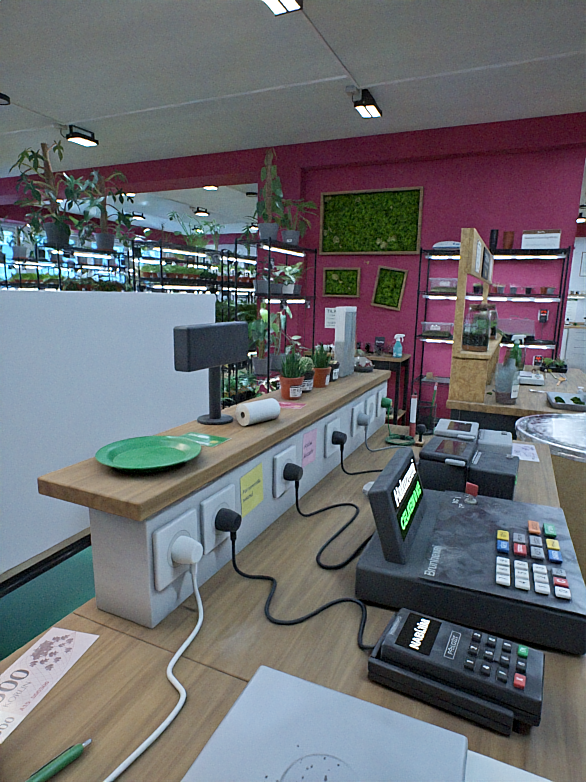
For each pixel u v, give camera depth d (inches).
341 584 28.90
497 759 18.05
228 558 30.94
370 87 134.74
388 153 175.17
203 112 157.90
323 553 32.37
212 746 15.57
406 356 182.40
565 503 60.29
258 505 34.07
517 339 134.13
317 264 199.39
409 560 27.17
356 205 187.17
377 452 53.85
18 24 108.64
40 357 42.94
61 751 17.92
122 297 51.48
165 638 23.91
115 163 223.18
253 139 184.60
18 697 20.20
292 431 37.22
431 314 184.49
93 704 19.96
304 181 193.74
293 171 190.82
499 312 174.65
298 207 174.13
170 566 24.84
